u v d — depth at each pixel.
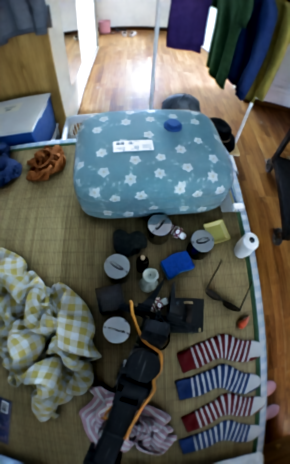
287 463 0.546
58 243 0.853
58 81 1.215
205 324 0.753
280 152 1.486
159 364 0.391
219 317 0.763
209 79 2.259
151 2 2.494
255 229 1.481
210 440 0.564
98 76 2.192
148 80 2.165
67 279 0.800
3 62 0.959
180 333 0.740
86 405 0.616
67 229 0.877
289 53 1.435
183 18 0.776
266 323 1.230
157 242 0.844
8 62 0.970
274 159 1.506
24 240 0.852
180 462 0.532
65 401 0.614
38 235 0.862
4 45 0.853
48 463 0.499
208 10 0.717
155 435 0.551
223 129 1.444
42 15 0.699
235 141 1.588
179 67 2.346
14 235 0.858
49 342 0.693
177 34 0.864
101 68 2.282
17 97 1.230
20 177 0.974
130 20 2.835
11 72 1.043
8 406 0.583
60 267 0.816
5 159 0.922
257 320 0.757
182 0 0.679
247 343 0.714
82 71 1.808
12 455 0.489
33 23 0.736
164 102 1.301
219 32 0.836
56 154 0.993
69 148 1.046
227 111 1.997
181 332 0.682
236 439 0.560
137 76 2.198
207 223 0.885
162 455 0.548
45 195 0.936
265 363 0.695
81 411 0.598
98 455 0.357
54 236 0.863
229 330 0.744
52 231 0.871
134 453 0.550
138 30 3.001
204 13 0.736
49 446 0.536
